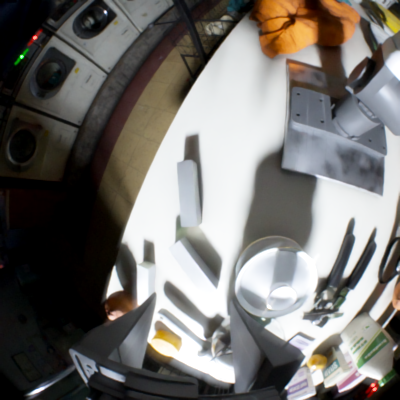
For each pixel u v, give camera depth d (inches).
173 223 9.54
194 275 8.02
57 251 69.62
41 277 71.91
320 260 7.00
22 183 35.58
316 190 7.34
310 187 7.45
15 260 62.28
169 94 48.93
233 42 8.92
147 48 50.27
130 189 51.27
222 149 8.90
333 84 6.48
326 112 6.44
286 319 7.19
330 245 6.88
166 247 9.62
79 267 61.14
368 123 4.09
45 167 41.23
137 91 53.45
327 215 7.07
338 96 6.43
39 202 43.28
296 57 7.58
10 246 58.94
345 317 5.70
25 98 21.75
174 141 9.76
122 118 54.55
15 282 52.24
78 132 50.14
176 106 47.83
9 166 23.13
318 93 6.54
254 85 8.46
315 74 6.85
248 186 8.42
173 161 9.71
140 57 50.92
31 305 48.97
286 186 7.84
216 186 8.91
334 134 6.37
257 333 2.44
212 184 8.98
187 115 9.61
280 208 7.89
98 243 55.85
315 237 7.21
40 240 81.41
